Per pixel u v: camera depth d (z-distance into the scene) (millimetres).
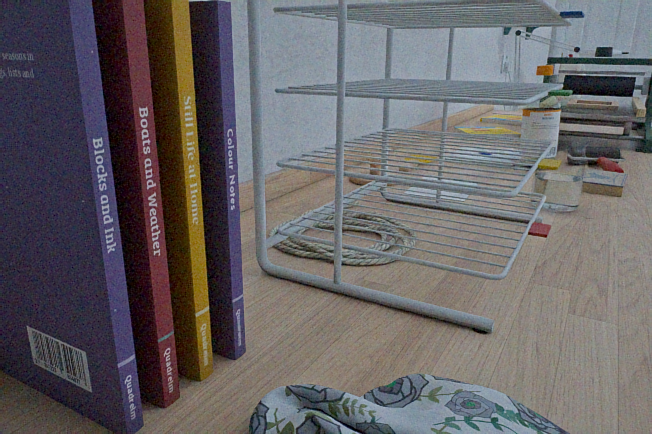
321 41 914
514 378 373
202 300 350
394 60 1227
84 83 245
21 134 277
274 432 289
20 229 305
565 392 358
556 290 515
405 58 1289
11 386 356
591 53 2119
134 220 297
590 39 3747
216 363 386
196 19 320
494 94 442
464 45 1758
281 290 507
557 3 3786
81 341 304
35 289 315
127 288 319
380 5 417
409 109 1376
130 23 263
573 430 321
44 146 269
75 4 235
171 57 294
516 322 452
